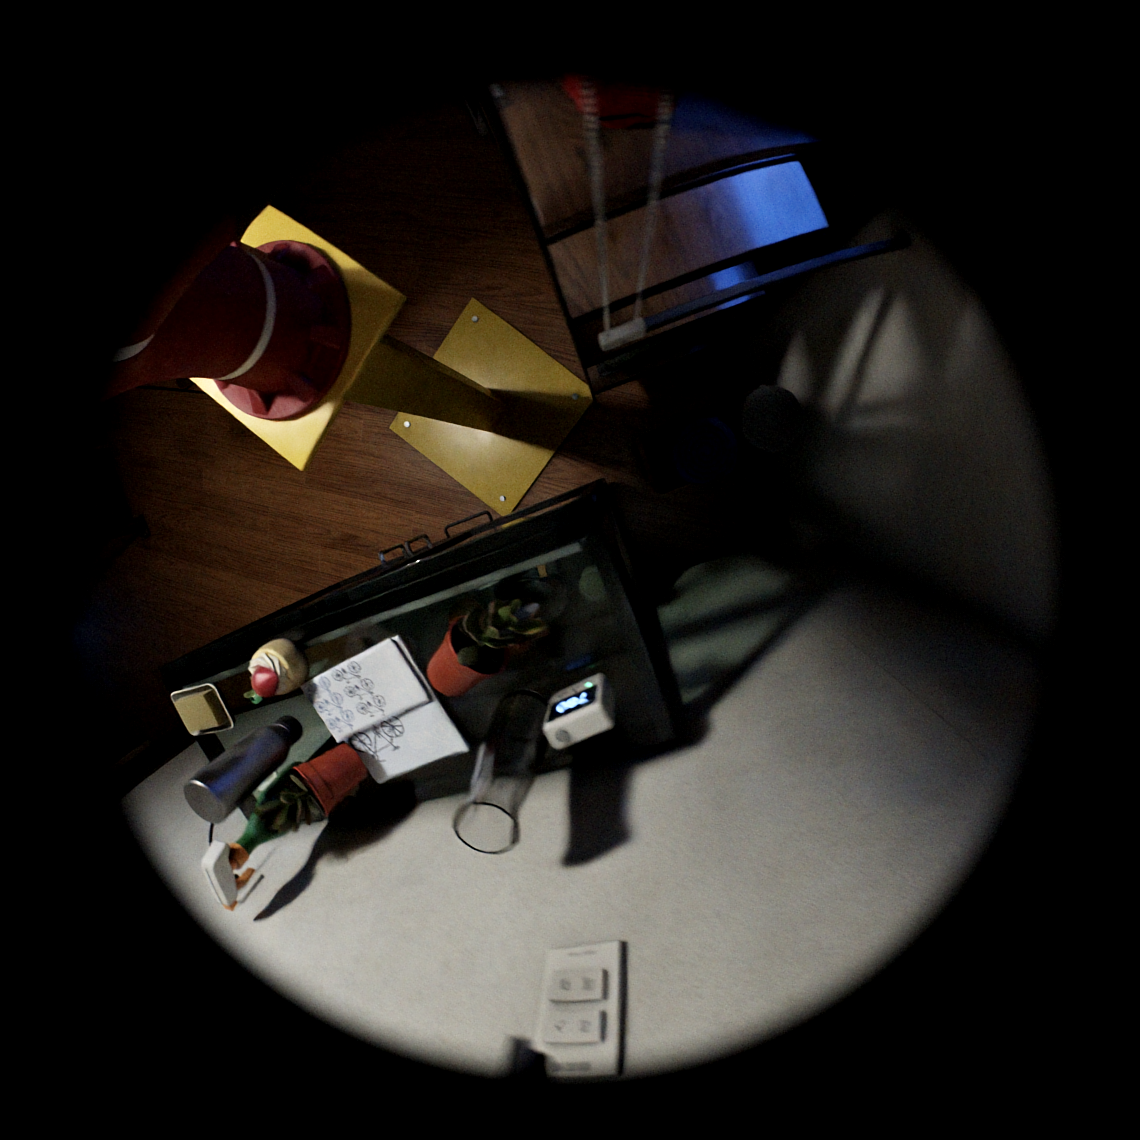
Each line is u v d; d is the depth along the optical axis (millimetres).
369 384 640
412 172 1218
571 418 1358
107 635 1838
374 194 1245
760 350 1055
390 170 1220
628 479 1398
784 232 467
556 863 475
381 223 1269
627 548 1189
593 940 369
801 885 345
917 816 353
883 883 312
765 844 400
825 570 959
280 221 438
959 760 384
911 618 650
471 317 1311
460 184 1218
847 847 359
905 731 453
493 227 1245
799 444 1038
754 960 300
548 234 312
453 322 1331
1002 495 460
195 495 1583
